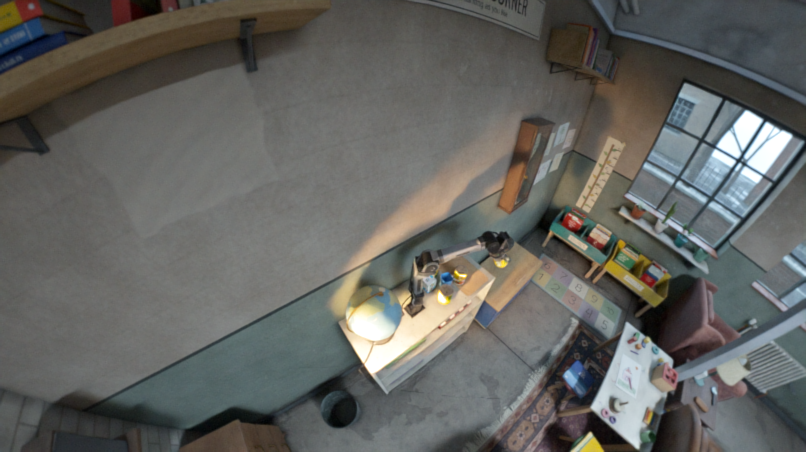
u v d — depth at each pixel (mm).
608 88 1653
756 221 880
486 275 1370
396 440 1285
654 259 1874
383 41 493
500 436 1284
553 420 1324
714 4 571
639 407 916
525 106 1110
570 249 2796
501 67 817
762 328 487
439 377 1668
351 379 1622
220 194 452
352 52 467
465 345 1882
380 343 1026
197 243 461
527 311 2126
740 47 576
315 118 517
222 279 563
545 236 2984
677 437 604
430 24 531
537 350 1808
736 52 617
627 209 1972
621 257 2126
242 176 470
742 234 1009
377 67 533
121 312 350
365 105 584
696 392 833
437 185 1011
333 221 750
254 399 1012
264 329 792
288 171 550
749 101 684
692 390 855
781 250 709
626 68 1417
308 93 467
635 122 1589
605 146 1954
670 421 743
